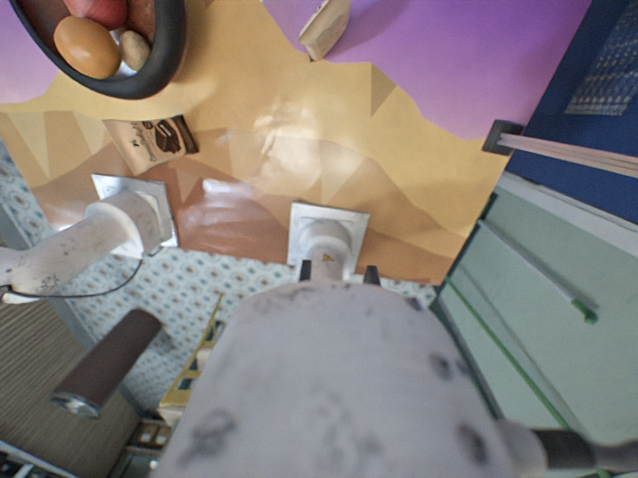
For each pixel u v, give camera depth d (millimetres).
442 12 326
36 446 1812
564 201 804
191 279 1721
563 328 751
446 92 384
